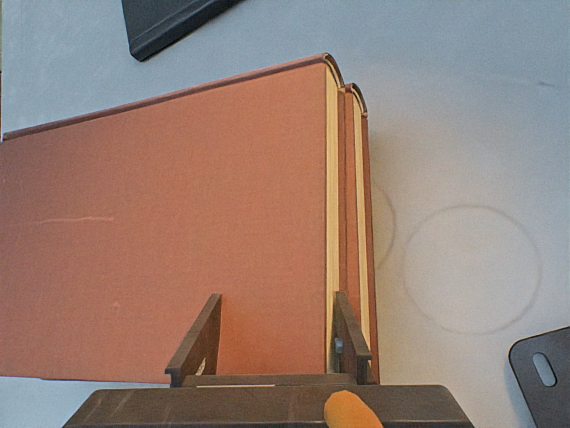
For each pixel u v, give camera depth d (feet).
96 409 0.391
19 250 0.937
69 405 1.178
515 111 0.933
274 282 0.685
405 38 1.085
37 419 1.207
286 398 0.403
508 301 0.841
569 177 0.859
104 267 0.831
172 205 0.808
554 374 0.763
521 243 0.859
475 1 1.039
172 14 1.372
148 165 0.859
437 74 1.026
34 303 0.876
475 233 0.897
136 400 0.405
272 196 0.729
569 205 0.845
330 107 0.803
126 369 0.747
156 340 0.740
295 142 0.740
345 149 0.818
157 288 0.769
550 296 0.817
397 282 0.931
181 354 0.484
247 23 1.308
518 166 0.901
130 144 0.894
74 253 0.872
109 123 0.935
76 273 0.855
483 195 0.912
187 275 0.752
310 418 0.371
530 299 0.828
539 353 0.799
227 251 0.734
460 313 0.868
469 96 0.981
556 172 0.870
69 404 1.179
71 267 0.864
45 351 0.829
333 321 0.703
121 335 0.771
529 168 0.891
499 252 0.870
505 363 0.815
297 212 0.703
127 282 0.799
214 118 0.825
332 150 0.787
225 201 0.764
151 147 0.869
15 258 0.935
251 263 0.710
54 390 1.212
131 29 1.429
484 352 0.833
